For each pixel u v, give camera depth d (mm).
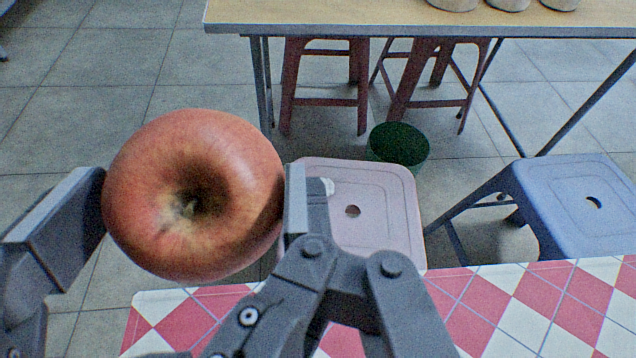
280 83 1548
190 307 252
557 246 619
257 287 265
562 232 630
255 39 636
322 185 109
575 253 604
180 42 1714
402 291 70
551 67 1791
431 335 62
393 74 1660
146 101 1425
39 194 1113
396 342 61
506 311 265
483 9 594
